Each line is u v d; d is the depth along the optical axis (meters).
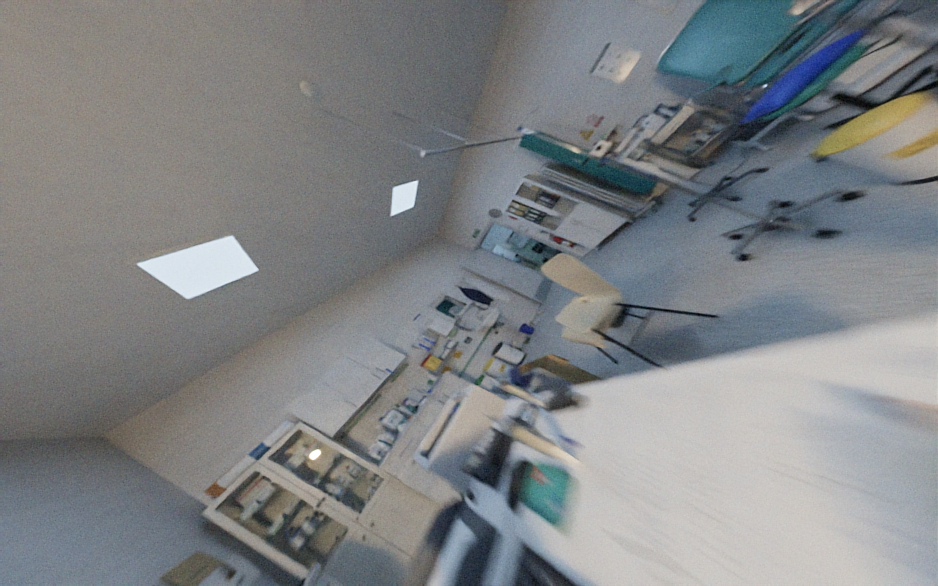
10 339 1.302
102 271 1.421
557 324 3.315
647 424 0.363
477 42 2.684
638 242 2.898
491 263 5.316
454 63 2.611
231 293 2.245
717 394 0.311
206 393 2.541
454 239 5.781
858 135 0.901
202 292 1.970
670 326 1.530
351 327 3.513
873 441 0.192
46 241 1.183
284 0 1.294
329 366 3.047
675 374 0.381
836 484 0.193
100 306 1.522
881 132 0.856
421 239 5.305
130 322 1.720
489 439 0.706
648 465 0.322
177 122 1.273
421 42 2.122
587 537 0.324
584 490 0.376
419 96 2.517
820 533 0.184
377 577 1.733
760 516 0.214
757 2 1.748
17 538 1.114
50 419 1.715
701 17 1.983
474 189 4.569
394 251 4.571
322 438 2.219
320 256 2.925
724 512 0.234
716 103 2.573
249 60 1.337
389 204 3.374
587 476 0.388
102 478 1.699
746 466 0.243
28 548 1.100
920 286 0.757
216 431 2.349
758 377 0.286
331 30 1.546
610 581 0.271
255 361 2.876
